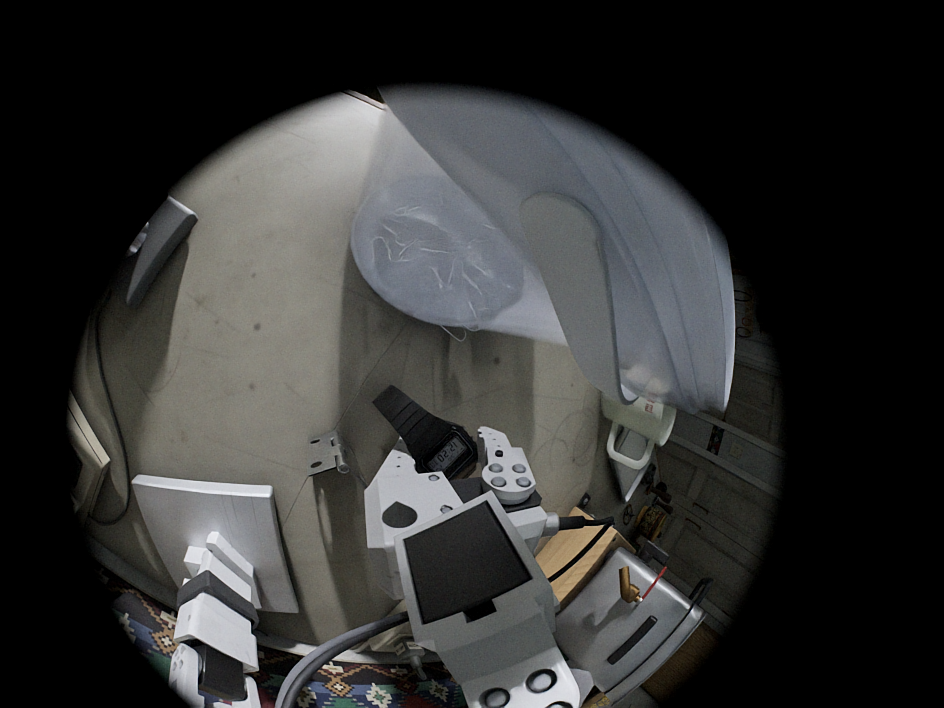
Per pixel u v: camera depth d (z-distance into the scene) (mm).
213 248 102
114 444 101
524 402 248
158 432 128
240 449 167
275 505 191
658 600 175
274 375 162
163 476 138
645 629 160
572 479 325
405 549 71
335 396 184
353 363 181
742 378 938
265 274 132
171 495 133
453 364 209
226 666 67
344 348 175
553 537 352
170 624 120
